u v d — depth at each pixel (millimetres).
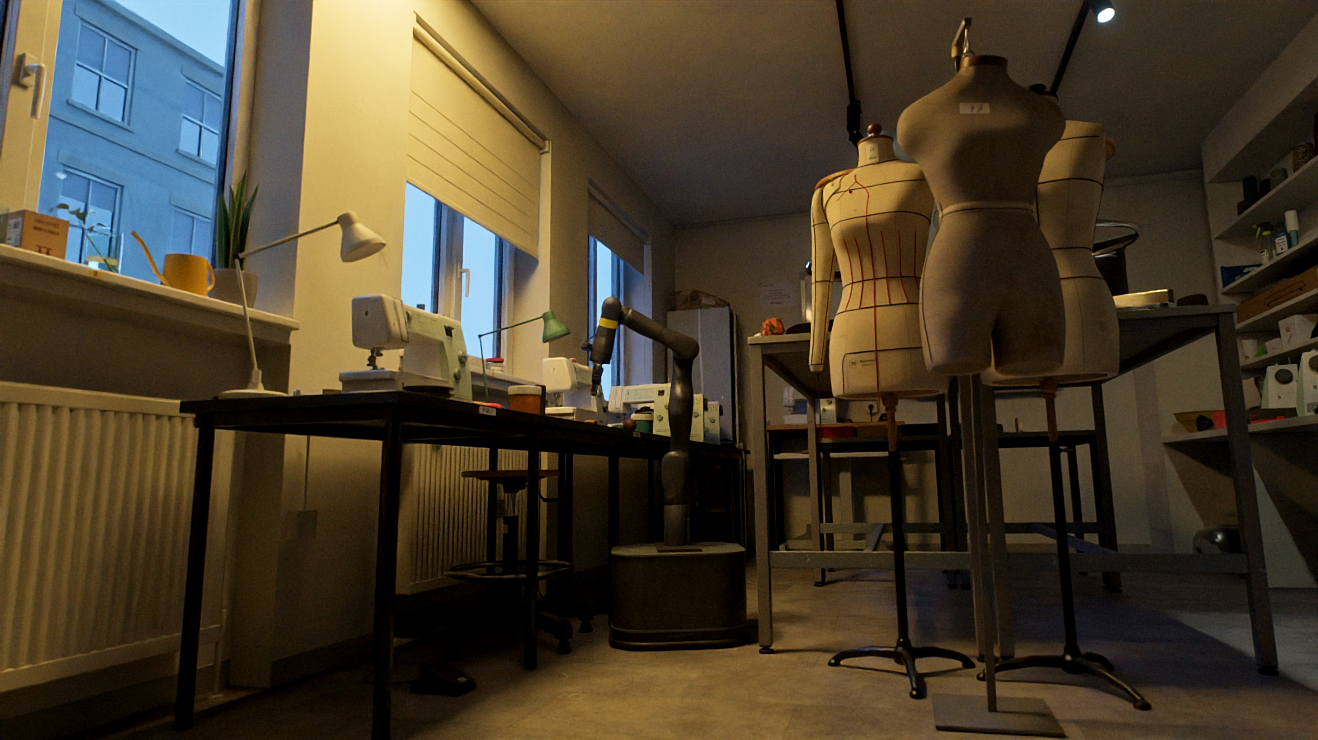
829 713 1792
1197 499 4642
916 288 2191
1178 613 2968
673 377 2876
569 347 4159
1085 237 2075
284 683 2140
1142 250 5377
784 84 4104
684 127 4582
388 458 1702
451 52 3233
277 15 2450
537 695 1985
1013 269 1674
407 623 2899
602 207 4902
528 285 3993
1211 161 4793
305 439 2277
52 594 1605
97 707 1783
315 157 2387
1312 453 3583
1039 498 5324
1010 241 1689
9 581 1526
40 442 1597
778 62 3887
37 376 1708
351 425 2296
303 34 2410
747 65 3909
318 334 2354
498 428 2154
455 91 3289
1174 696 1875
